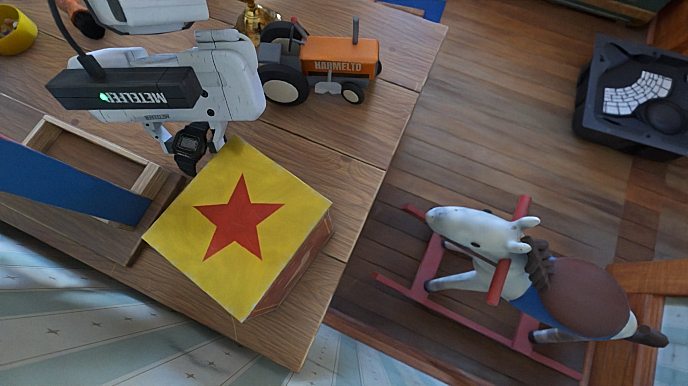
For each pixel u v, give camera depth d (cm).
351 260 114.1
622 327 61.6
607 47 125.2
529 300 66.5
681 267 86.5
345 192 44.5
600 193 120.4
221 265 28.0
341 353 63.8
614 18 142.4
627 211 118.2
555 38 142.7
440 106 132.9
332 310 107.8
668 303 87.8
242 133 47.5
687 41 122.4
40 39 53.4
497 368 103.0
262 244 28.5
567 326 62.3
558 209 118.8
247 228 28.9
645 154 121.3
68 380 20.8
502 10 148.0
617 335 65.7
